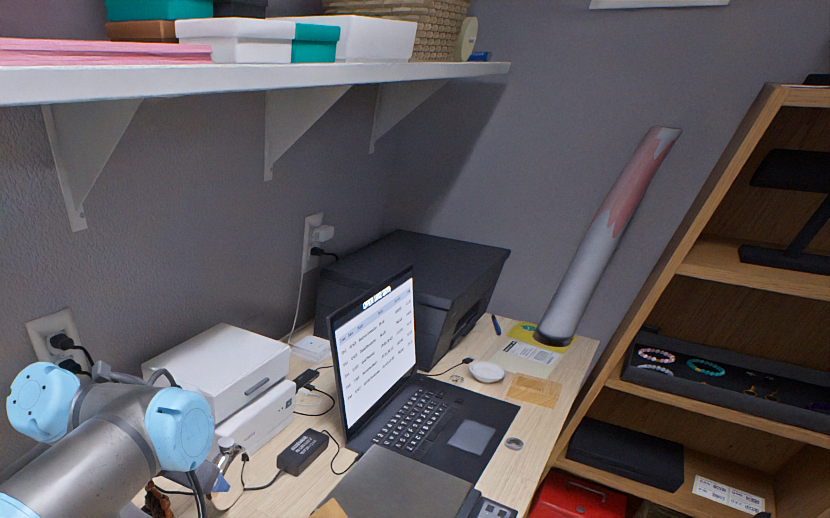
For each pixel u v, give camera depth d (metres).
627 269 1.031
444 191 1.154
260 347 0.735
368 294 0.730
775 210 0.842
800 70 0.760
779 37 0.754
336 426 0.833
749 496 1.007
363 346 0.751
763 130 0.644
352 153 1.016
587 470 1.069
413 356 0.920
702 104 0.839
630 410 1.162
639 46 0.844
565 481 1.254
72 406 0.349
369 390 0.799
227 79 0.400
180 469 0.335
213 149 0.706
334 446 0.790
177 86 0.365
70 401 0.350
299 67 0.463
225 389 0.647
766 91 0.696
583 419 1.158
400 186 1.206
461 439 0.788
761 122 0.641
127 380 0.363
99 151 0.495
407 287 0.835
